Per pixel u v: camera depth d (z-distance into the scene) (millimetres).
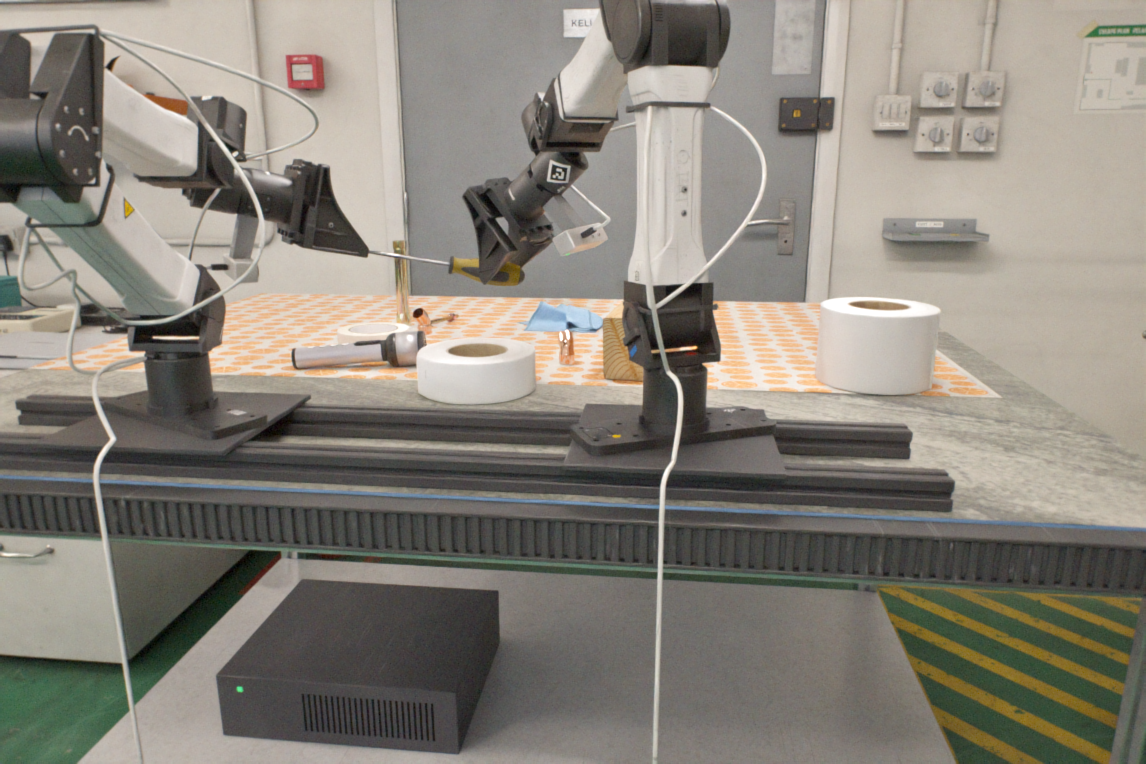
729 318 1628
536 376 1192
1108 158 2149
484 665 1554
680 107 747
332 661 1430
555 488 770
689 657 1646
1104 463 849
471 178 2360
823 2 2137
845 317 1095
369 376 1194
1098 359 2280
